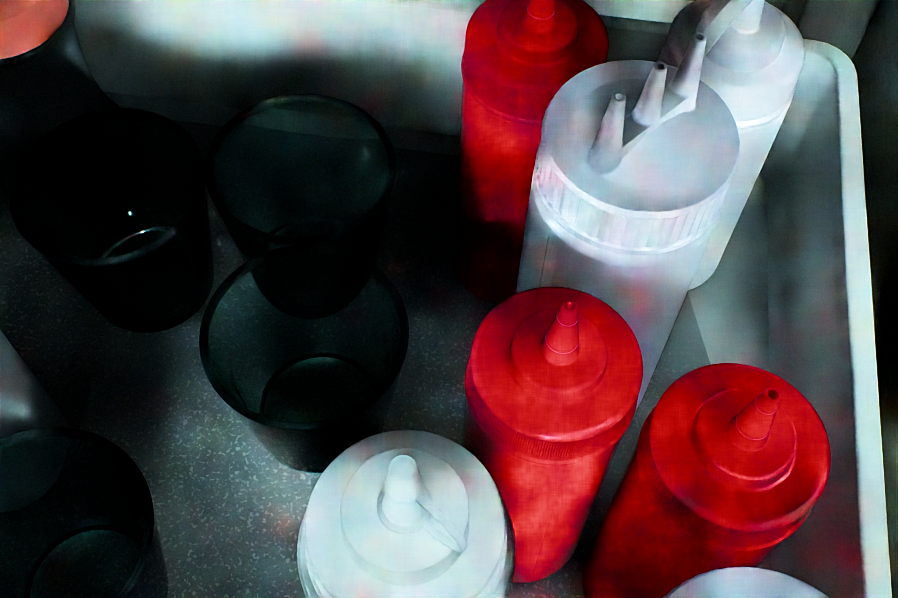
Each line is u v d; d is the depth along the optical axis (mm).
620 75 375
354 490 309
